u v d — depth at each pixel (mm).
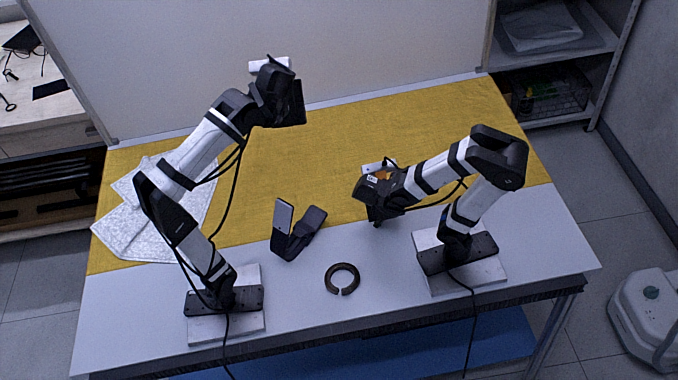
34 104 1901
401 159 1580
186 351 1263
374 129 1677
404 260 1355
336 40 1627
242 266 1379
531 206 1417
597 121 2685
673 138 2136
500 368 1991
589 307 2104
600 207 2403
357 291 1313
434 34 1669
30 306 2416
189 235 1055
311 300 1312
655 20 2121
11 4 2274
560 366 1970
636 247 2252
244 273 1364
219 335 1259
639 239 2275
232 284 1231
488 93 1723
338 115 1739
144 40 1523
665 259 2200
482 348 1815
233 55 1608
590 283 2170
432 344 1845
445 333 1865
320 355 1866
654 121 2239
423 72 1776
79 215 2409
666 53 2090
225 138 990
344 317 1272
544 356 1729
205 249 1124
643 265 2194
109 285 1411
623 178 2493
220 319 1287
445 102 1719
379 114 1719
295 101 1162
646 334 1805
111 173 1686
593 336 2028
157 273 1418
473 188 1106
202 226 1503
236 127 989
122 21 1468
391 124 1682
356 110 1745
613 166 2546
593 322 2063
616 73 2459
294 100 1144
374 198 1218
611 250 2256
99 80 1598
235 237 1464
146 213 1022
